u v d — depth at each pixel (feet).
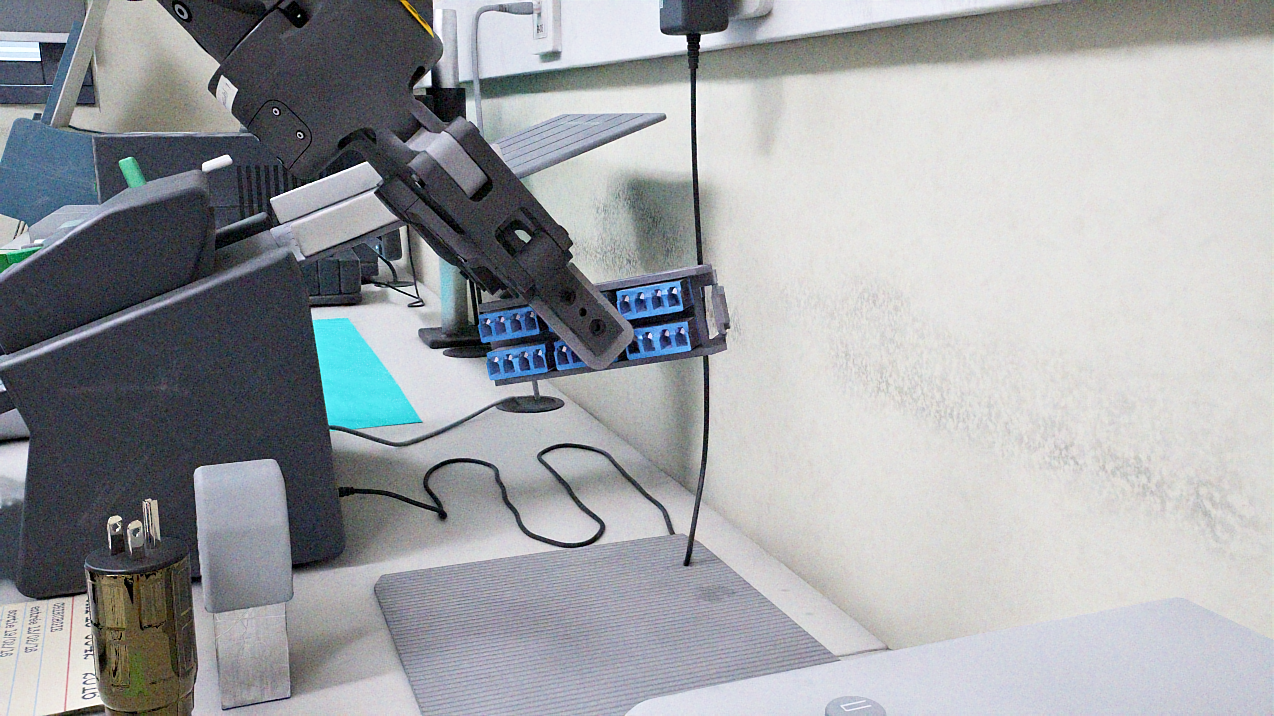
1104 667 0.923
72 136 9.622
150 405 2.262
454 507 2.824
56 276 2.265
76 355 2.203
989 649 0.954
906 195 1.983
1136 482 1.532
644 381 3.296
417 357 4.575
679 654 2.023
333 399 3.897
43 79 11.161
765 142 2.470
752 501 2.665
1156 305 1.477
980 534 1.858
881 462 2.123
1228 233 1.366
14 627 2.157
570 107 3.771
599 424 3.566
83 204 9.738
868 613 2.209
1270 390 1.329
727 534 2.628
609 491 2.933
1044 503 1.707
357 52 1.337
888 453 2.098
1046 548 1.710
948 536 1.941
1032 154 1.675
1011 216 1.728
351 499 2.890
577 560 2.450
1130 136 1.498
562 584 2.326
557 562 2.440
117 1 11.276
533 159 2.632
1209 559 1.429
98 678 1.638
